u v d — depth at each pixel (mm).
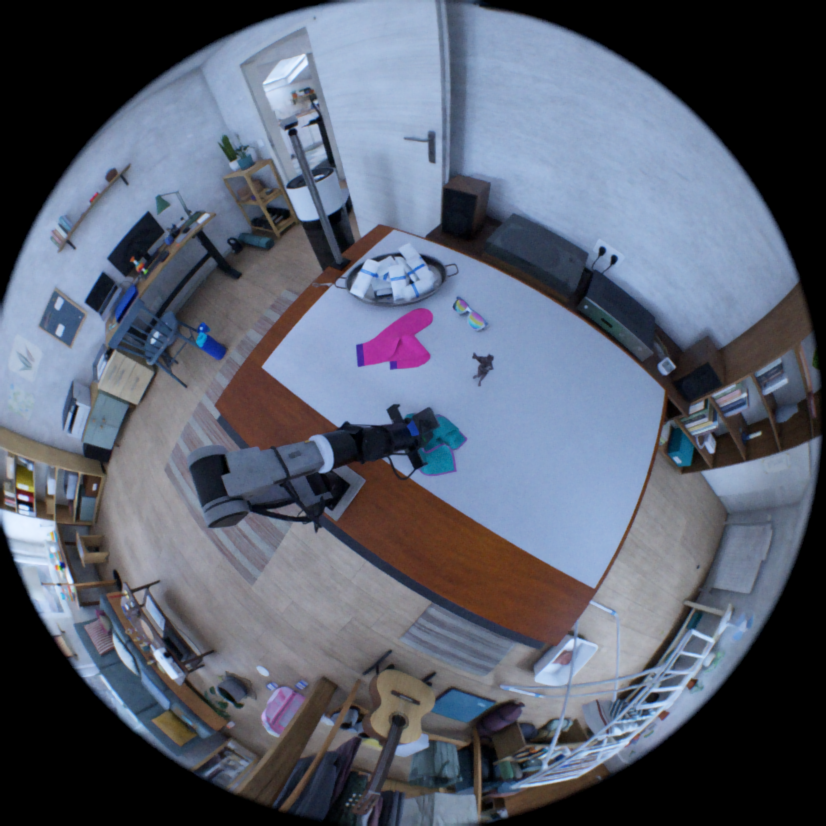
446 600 564
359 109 642
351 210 2052
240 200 1722
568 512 594
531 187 784
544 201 811
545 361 714
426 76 352
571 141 445
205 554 1287
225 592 1209
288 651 1085
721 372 497
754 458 412
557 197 746
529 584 551
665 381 782
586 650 873
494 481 637
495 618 532
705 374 561
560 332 737
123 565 1231
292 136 342
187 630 1085
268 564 1266
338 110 680
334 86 499
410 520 628
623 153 332
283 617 1163
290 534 1313
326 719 844
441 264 794
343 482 650
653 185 350
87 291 780
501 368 717
